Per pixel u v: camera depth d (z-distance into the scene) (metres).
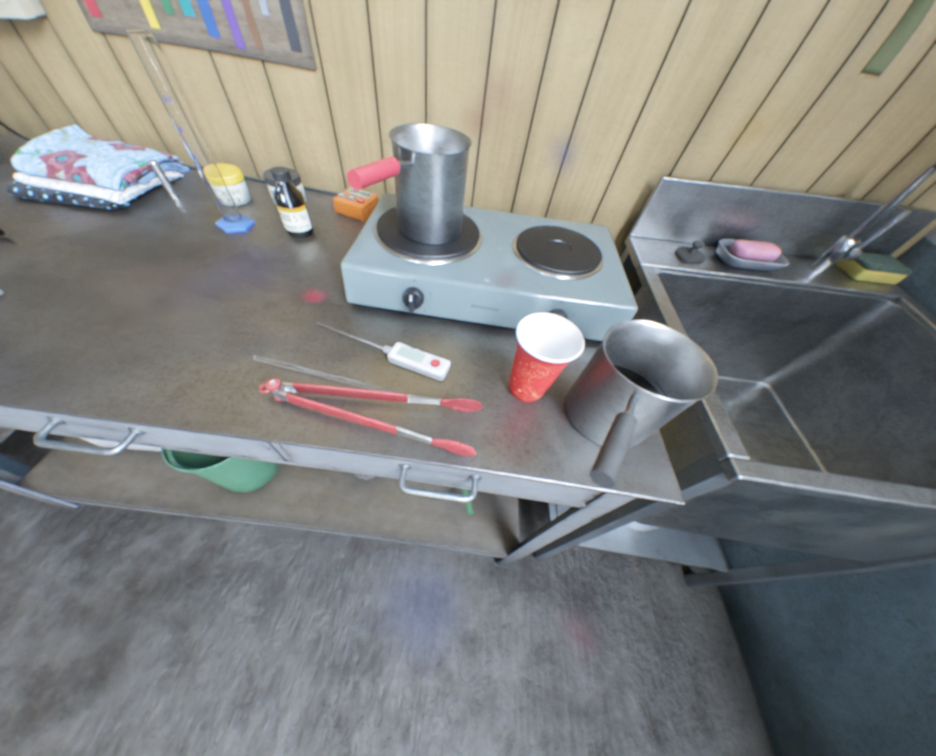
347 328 0.486
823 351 0.779
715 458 0.421
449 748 0.805
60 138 0.624
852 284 0.680
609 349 0.399
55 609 0.901
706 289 0.694
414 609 0.959
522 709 0.857
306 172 0.754
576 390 0.397
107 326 0.444
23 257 0.511
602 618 0.992
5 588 0.918
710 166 0.656
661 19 0.517
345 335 0.476
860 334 0.718
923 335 0.623
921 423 0.607
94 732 0.773
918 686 0.618
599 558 1.092
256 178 0.742
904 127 0.581
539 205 0.744
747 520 0.540
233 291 0.511
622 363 0.421
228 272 0.539
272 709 0.819
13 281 0.478
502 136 0.652
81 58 0.647
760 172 0.659
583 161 0.669
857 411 0.703
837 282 0.680
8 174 0.653
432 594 0.985
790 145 0.619
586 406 0.376
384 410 0.401
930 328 0.617
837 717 0.737
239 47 0.598
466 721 0.834
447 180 0.431
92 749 0.757
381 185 0.753
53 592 0.922
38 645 0.854
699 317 0.753
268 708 0.819
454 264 0.490
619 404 0.334
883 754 0.645
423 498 0.983
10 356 0.402
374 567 1.014
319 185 0.772
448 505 0.976
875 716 0.673
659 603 1.032
